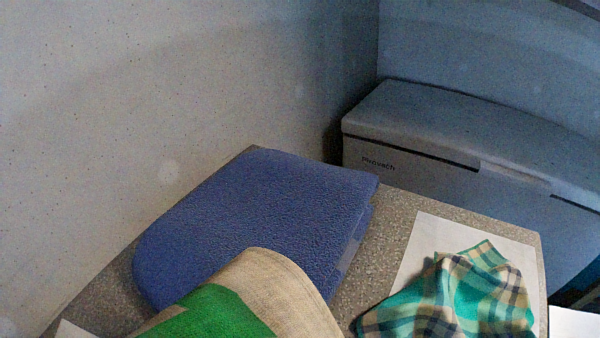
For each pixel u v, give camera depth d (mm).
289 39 506
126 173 267
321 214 264
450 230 296
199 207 268
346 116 716
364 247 288
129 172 272
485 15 735
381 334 187
